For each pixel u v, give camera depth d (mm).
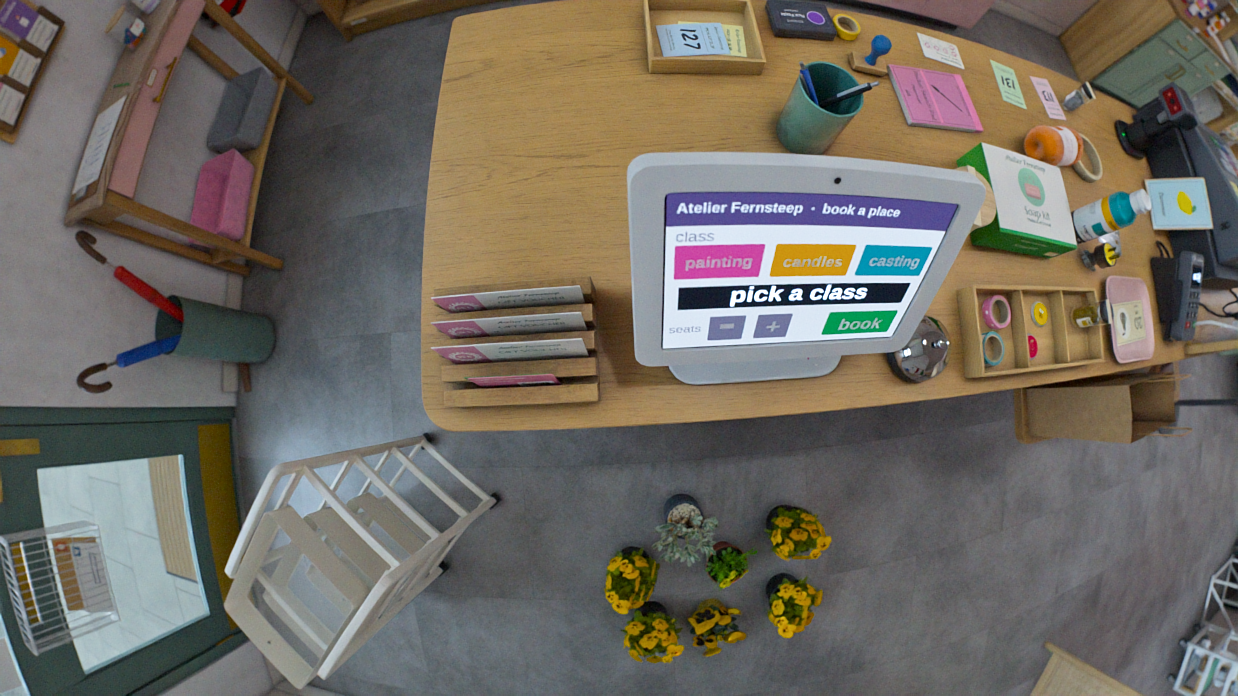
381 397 1383
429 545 835
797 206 268
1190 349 454
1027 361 442
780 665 1302
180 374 1087
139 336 902
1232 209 322
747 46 502
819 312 347
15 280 419
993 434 1368
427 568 1159
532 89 501
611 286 478
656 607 1266
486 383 434
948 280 480
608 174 490
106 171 578
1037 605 1298
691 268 306
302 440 1369
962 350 472
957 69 510
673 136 494
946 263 302
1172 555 1286
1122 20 1051
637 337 358
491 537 1345
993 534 1334
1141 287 472
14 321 423
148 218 764
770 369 460
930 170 248
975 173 395
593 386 440
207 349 1069
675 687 1297
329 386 1386
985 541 1332
